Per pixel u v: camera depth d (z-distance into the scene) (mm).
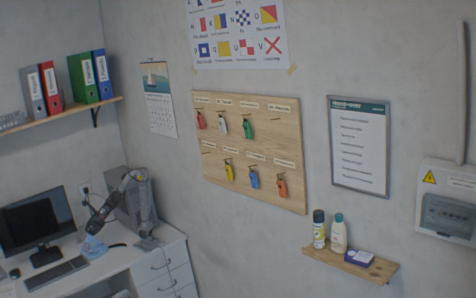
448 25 869
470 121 900
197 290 2526
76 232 2482
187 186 2161
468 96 885
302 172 1426
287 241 1638
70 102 2400
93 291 2682
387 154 1132
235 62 1553
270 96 1439
